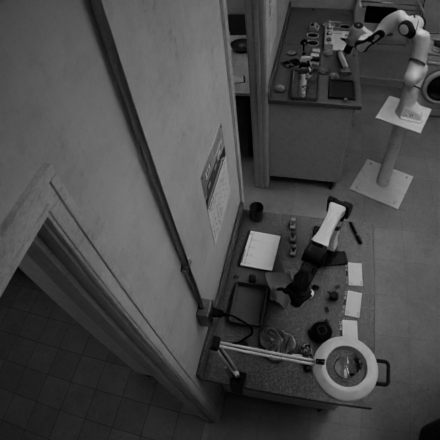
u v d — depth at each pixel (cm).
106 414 214.3
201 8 96.7
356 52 284.6
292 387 137.5
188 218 109.0
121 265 70.1
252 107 254.7
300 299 132.0
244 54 329.1
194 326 129.9
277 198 311.4
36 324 258.0
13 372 235.2
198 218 119.6
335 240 152.7
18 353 244.2
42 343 248.0
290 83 262.2
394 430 191.7
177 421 208.8
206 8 100.9
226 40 123.3
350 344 103.9
